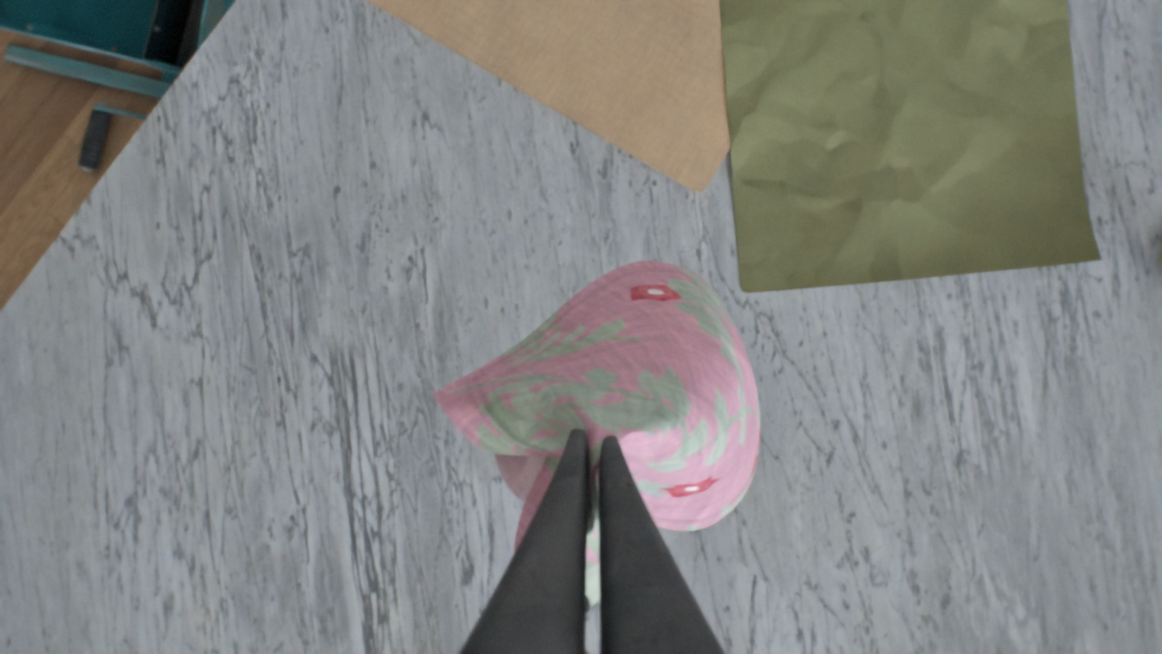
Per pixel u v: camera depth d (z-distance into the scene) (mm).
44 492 578
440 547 546
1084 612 502
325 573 554
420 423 550
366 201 559
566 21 543
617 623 103
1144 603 499
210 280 569
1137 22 509
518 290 545
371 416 554
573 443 157
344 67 563
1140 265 504
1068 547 504
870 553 517
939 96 519
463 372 548
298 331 561
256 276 565
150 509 569
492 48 548
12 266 1466
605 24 540
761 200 529
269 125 568
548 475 183
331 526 555
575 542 123
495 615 103
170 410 569
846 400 521
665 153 533
